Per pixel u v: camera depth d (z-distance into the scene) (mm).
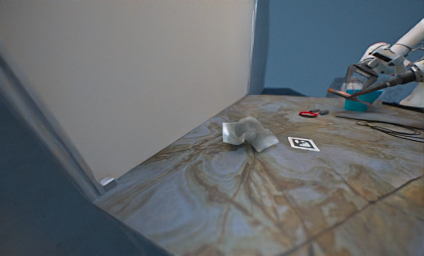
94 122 190
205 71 484
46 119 137
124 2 203
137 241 247
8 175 183
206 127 482
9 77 116
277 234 148
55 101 152
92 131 190
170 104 335
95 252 306
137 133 259
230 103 887
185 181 227
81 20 162
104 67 192
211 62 519
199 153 312
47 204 222
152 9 248
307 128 462
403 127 458
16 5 121
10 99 116
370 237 144
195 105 454
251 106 848
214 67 554
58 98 154
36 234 215
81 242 277
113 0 189
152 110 285
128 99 232
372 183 218
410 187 209
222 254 131
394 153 304
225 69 687
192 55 392
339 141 364
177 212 174
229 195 198
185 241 142
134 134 253
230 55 729
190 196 197
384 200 188
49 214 226
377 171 246
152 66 268
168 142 351
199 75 448
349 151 314
